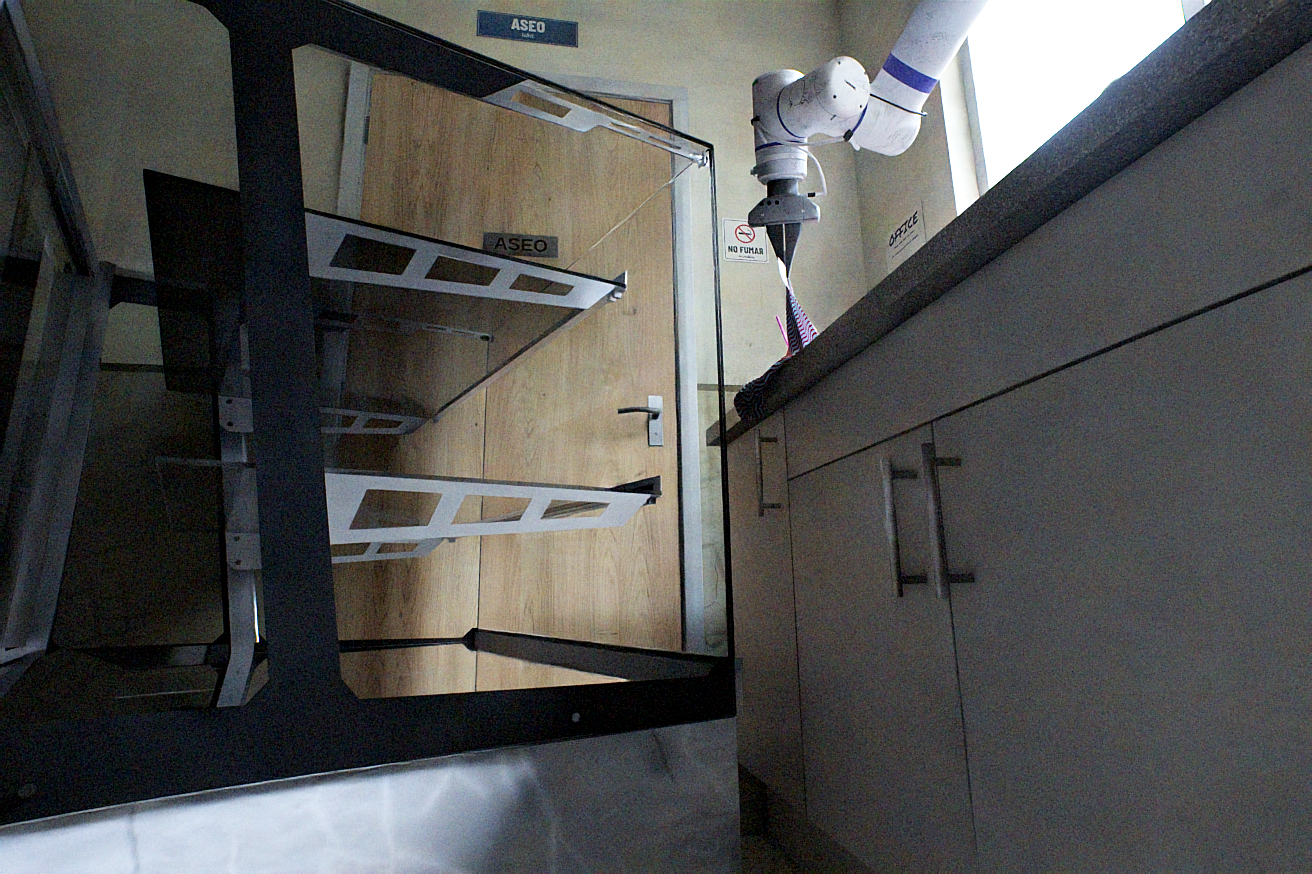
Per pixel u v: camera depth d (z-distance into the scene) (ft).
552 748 2.582
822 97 3.877
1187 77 1.583
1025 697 2.214
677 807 2.804
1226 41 1.501
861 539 3.329
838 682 3.521
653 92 7.512
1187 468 1.693
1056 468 2.111
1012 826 2.258
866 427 3.311
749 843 4.863
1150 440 1.795
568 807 2.570
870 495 3.255
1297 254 1.472
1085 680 1.981
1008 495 2.320
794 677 4.087
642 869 2.673
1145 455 1.808
